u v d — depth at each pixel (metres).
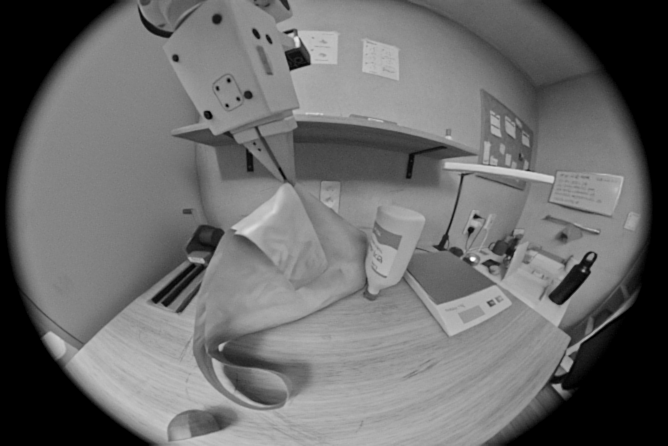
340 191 0.449
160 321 0.113
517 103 0.300
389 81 0.315
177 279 0.202
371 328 0.176
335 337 0.162
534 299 0.166
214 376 0.064
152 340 0.076
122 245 0.142
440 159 0.419
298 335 0.162
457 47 0.215
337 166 0.420
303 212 0.140
